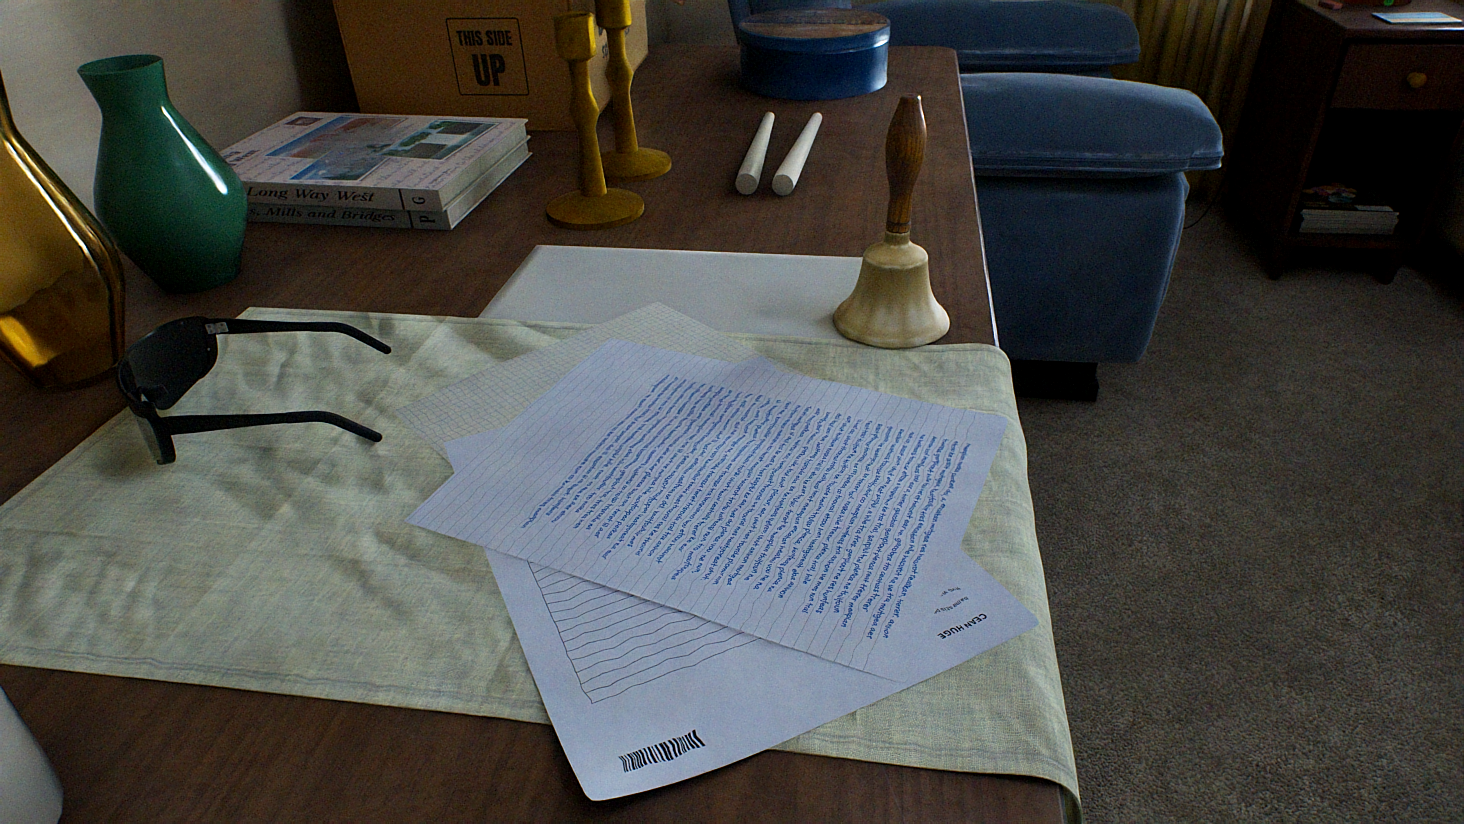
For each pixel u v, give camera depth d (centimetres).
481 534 49.5
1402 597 144.3
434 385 62.2
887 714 39.4
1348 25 199.2
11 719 34.4
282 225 86.9
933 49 135.1
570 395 60.3
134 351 57.4
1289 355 203.8
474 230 84.5
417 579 47.0
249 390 62.6
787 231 82.2
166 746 39.3
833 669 41.4
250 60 102.8
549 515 50.5
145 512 52.2
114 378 64.7
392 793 37.1
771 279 74.3
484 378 62.5
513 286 74.7
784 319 68.7
